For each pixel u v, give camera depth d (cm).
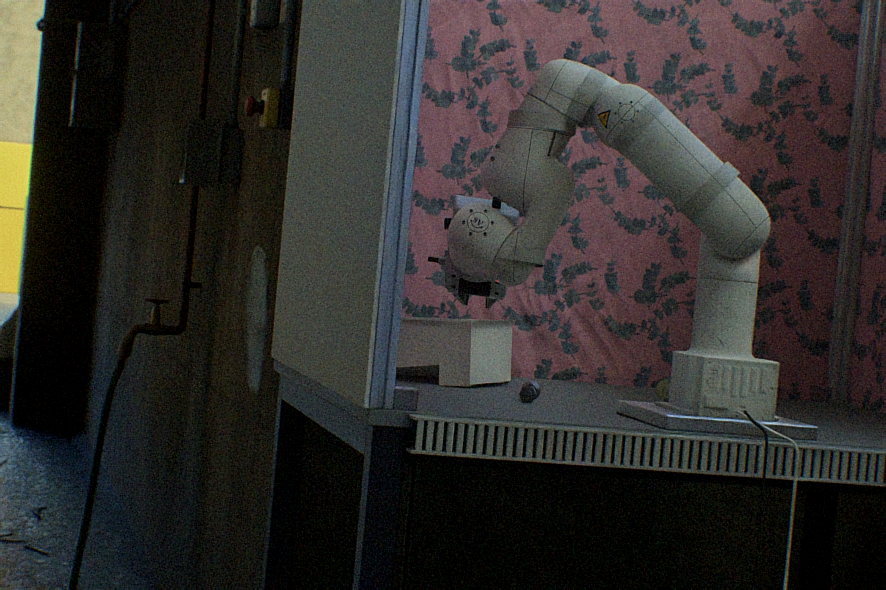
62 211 922.5
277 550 315.4
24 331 920.7
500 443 236.9
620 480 370.2
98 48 845.9
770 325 338.0
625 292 332.0
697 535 374.4
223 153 441.1
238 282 430.7
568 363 330.3
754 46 335.2
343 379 251.3
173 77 622.3
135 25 806.7
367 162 247.6
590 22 328.6
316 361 273.5
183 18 606.2
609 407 276.1
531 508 366.3
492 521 364.7
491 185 257.0
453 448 236.0
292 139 315.8
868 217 336.5
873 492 252.3
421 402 253.1
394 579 360.7
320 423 275.5
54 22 915.9
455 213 268.8
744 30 334.7
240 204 438.4
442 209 324.4
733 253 247.1
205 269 493.4
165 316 582.8
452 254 259.7
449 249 259.6
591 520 369.2
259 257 402.4
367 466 239.0
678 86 332.5
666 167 244.5
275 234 383.7
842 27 338.7
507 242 254.9
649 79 331.3
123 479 678.3
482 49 324.7
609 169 330.4
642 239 332.2
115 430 730.7
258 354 391.3
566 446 238.9
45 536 608.1
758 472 244.4
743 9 334.5
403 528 360.7
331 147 276.5
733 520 376.0
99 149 925.3
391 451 238.1
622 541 370.9
